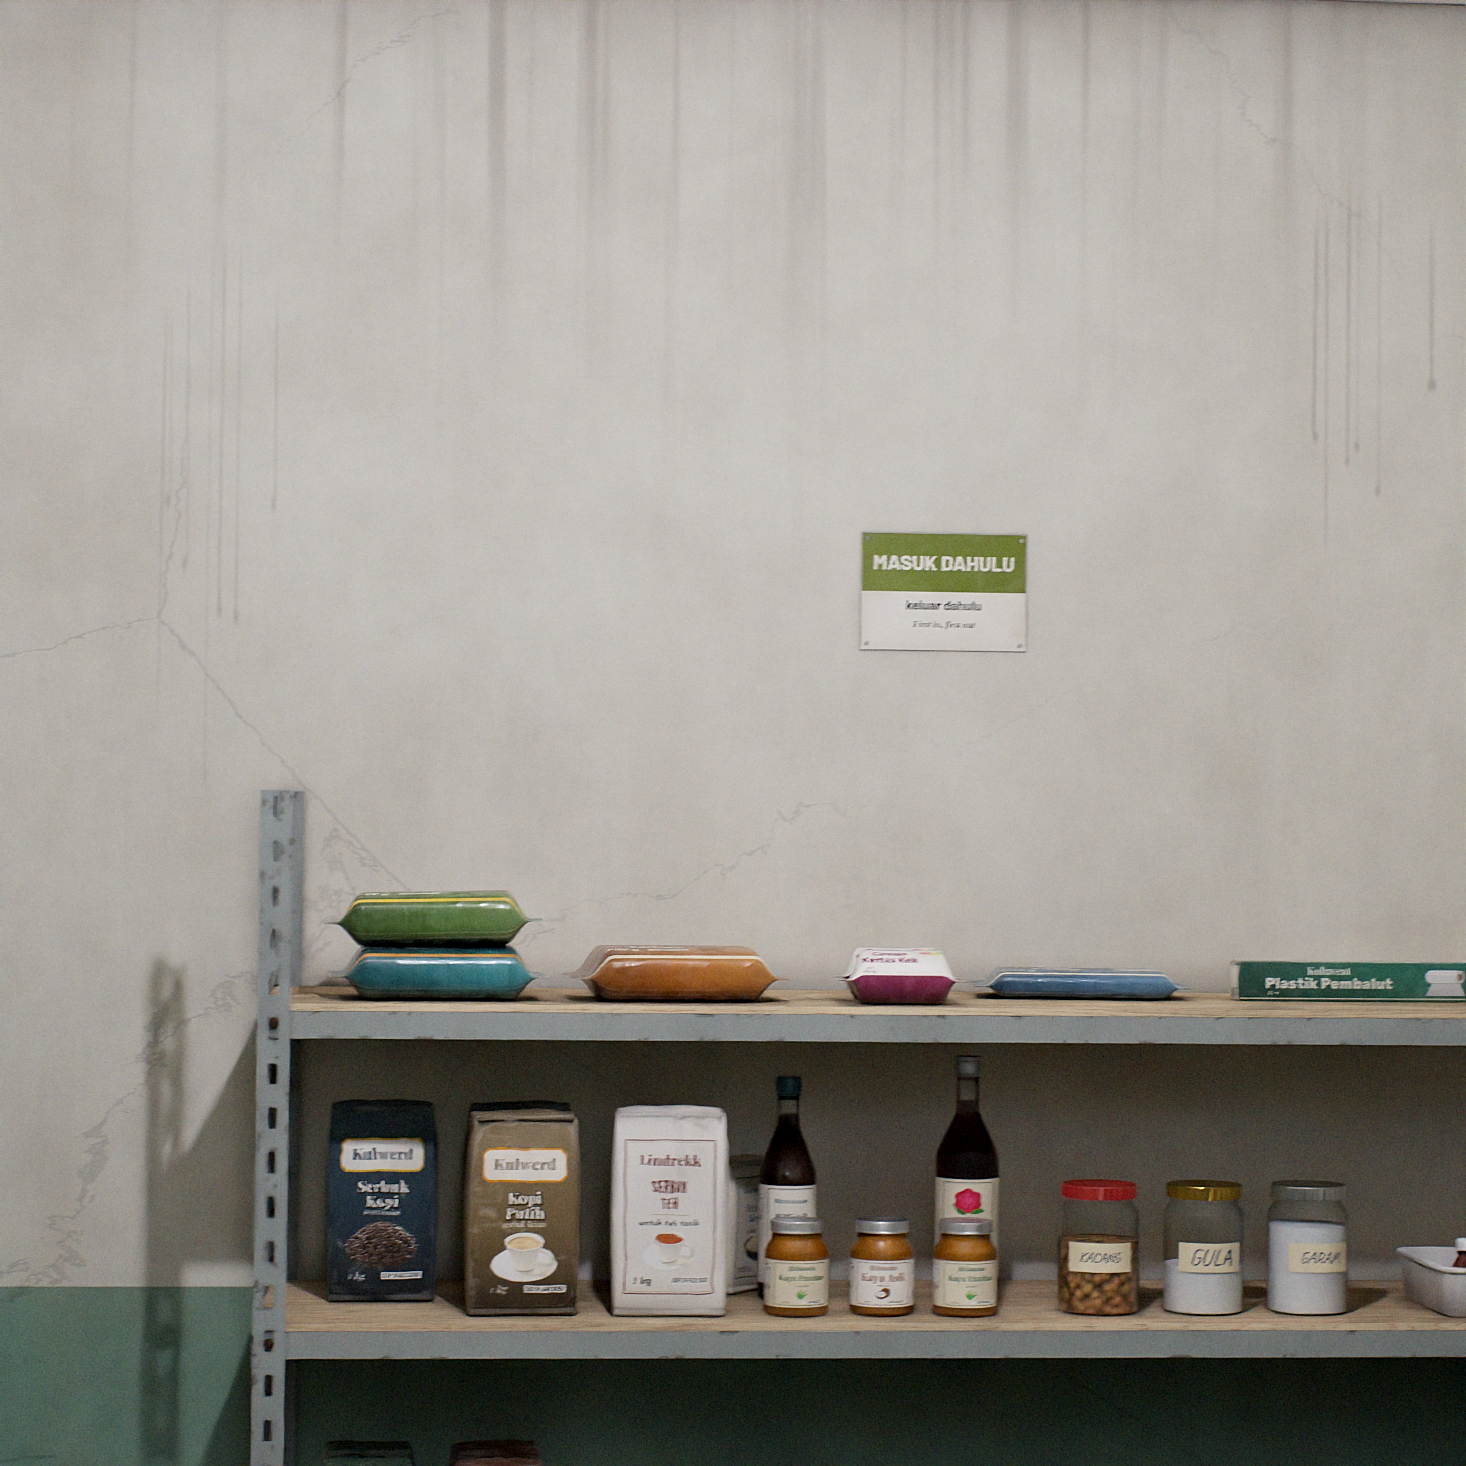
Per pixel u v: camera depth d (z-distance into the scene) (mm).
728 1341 4044
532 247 4436
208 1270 4373
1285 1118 4494
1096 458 4492
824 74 4472
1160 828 4488
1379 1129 4504
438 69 4430
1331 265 4523
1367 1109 4503
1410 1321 4123
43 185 4385
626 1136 4092
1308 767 4506
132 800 4378
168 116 4400
